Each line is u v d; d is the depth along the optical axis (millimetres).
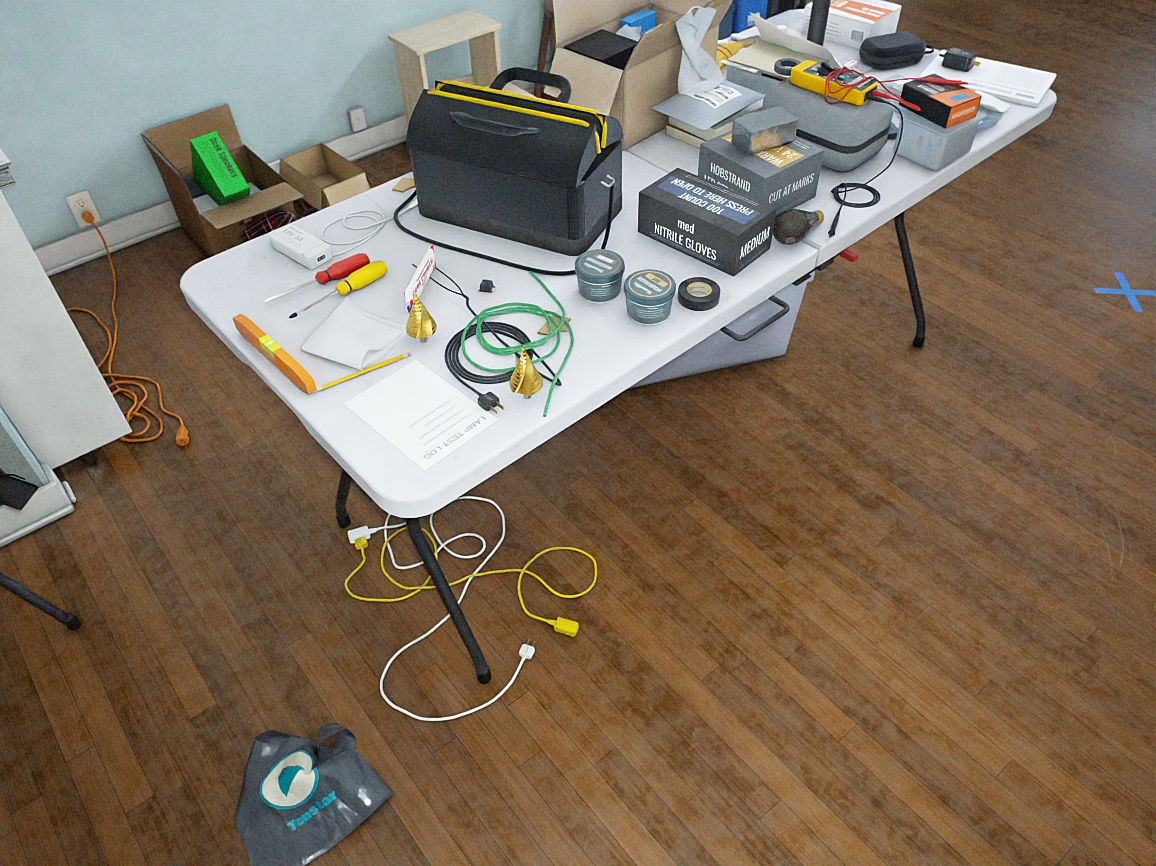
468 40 3374
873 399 2391
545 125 1521
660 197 1584
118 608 1979
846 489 2172
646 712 1776
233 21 2842
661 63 1823
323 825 1620
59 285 2852
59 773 1714
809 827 1611
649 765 1700
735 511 2132
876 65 2116
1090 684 1794
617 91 1793
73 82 2647
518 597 1975
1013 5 4301
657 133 1928
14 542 2117
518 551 2064
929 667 1830
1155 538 2045
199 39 2807
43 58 2563
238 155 3062
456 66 3460
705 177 1719
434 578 1705
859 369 2477
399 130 3437
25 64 2543
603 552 2056
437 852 1596
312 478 2239
